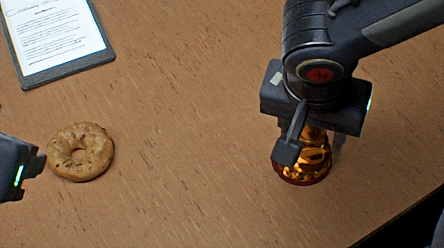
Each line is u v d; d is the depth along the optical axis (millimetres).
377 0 547
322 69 609
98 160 887
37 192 887
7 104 960
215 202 886
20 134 934
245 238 860
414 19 538
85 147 908
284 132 832
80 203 880
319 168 888
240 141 936
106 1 1068
